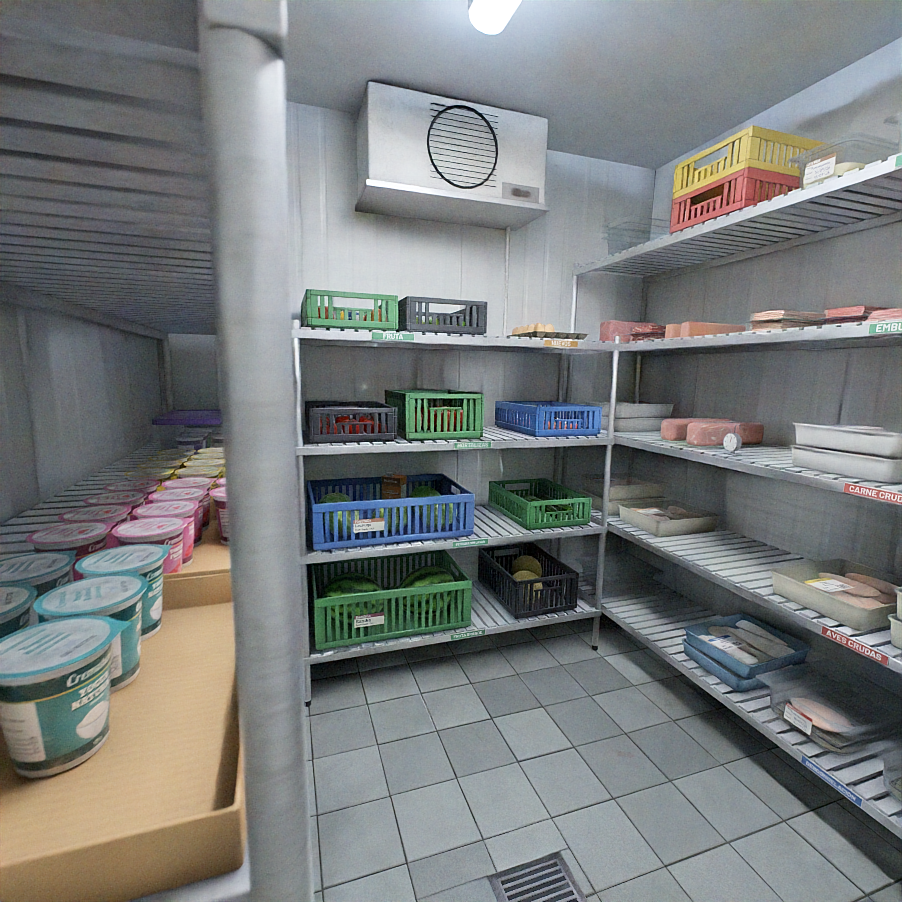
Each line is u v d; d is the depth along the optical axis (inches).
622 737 64.21
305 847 8.19
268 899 7.91
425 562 88.54
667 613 81.75
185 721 13.04
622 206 91.67
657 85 65.86
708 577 62.74
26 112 9.59
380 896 44.19
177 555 20.42
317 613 67.86
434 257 81.88
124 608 13.91
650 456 96.77
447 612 79.78
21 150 11.29
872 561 60.50
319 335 61.29
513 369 89.89
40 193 14.07
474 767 58.89
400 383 83.53
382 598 70.53
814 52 58.66
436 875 46.13
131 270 24.96
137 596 14.13
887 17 52.81
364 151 68.43
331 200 75.35
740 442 60.00
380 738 63.26
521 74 63.98
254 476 6.75
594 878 46.13
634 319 96.55
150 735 12.52
